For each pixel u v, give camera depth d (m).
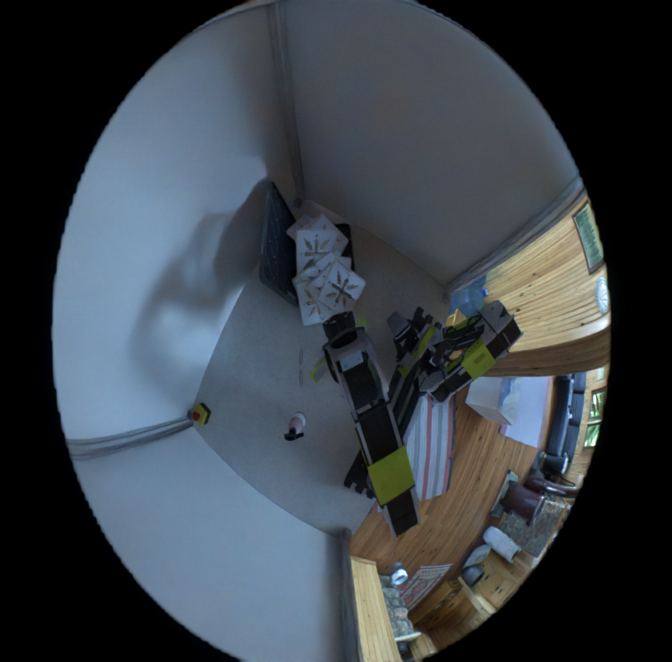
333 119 0.396
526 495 0.708
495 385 1.049
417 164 0.394
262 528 0.443
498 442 1.294
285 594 0.237
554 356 0.399
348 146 0.468
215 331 0.666
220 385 0.677
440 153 0.318
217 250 0.500
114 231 0.132
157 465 0.322
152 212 0.219
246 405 0.668
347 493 0.616
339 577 0.369
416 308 0.742
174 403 0.516
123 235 0.162
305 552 0.434
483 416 1.311
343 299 0.691
